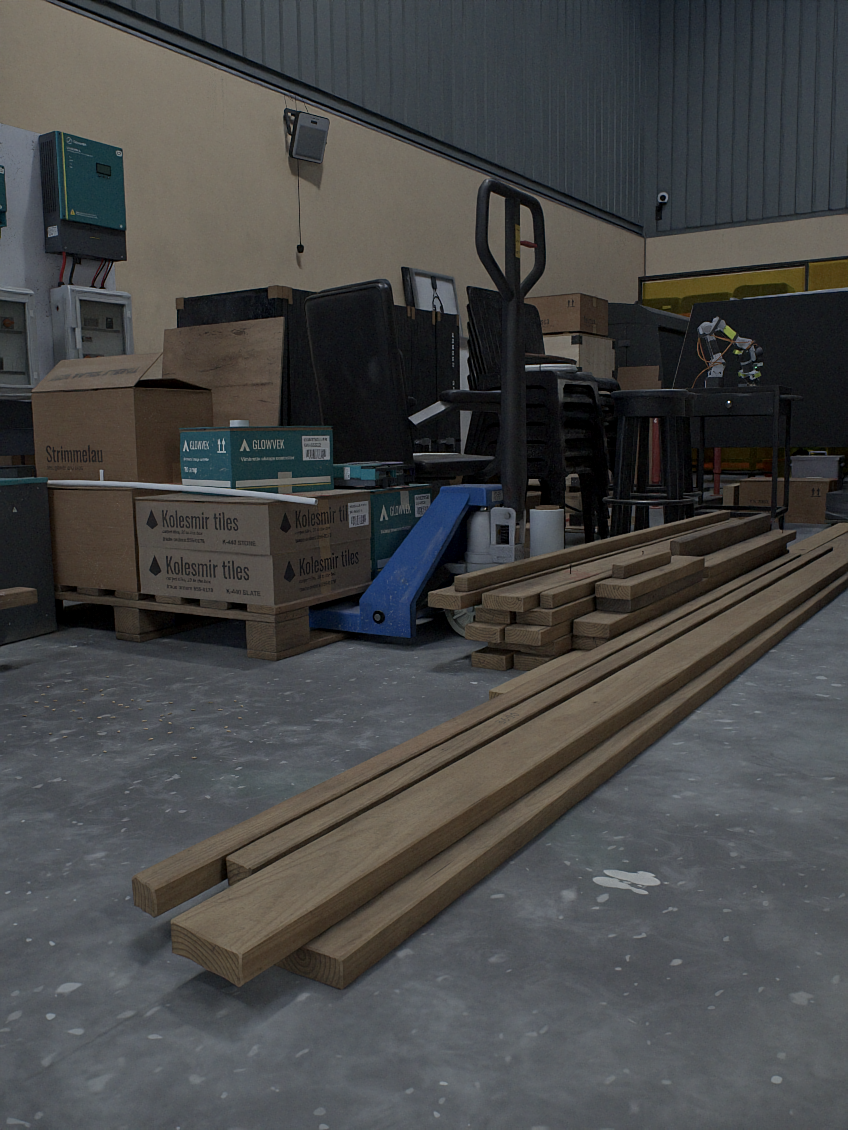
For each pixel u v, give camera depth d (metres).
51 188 3.763
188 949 1.036
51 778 1.709
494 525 2.758
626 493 4.616
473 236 9.207
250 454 2.733
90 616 3.240
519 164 9.844
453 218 8.908
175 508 2.687
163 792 1.635
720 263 12.127
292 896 1.098
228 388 4.679
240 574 2.599
